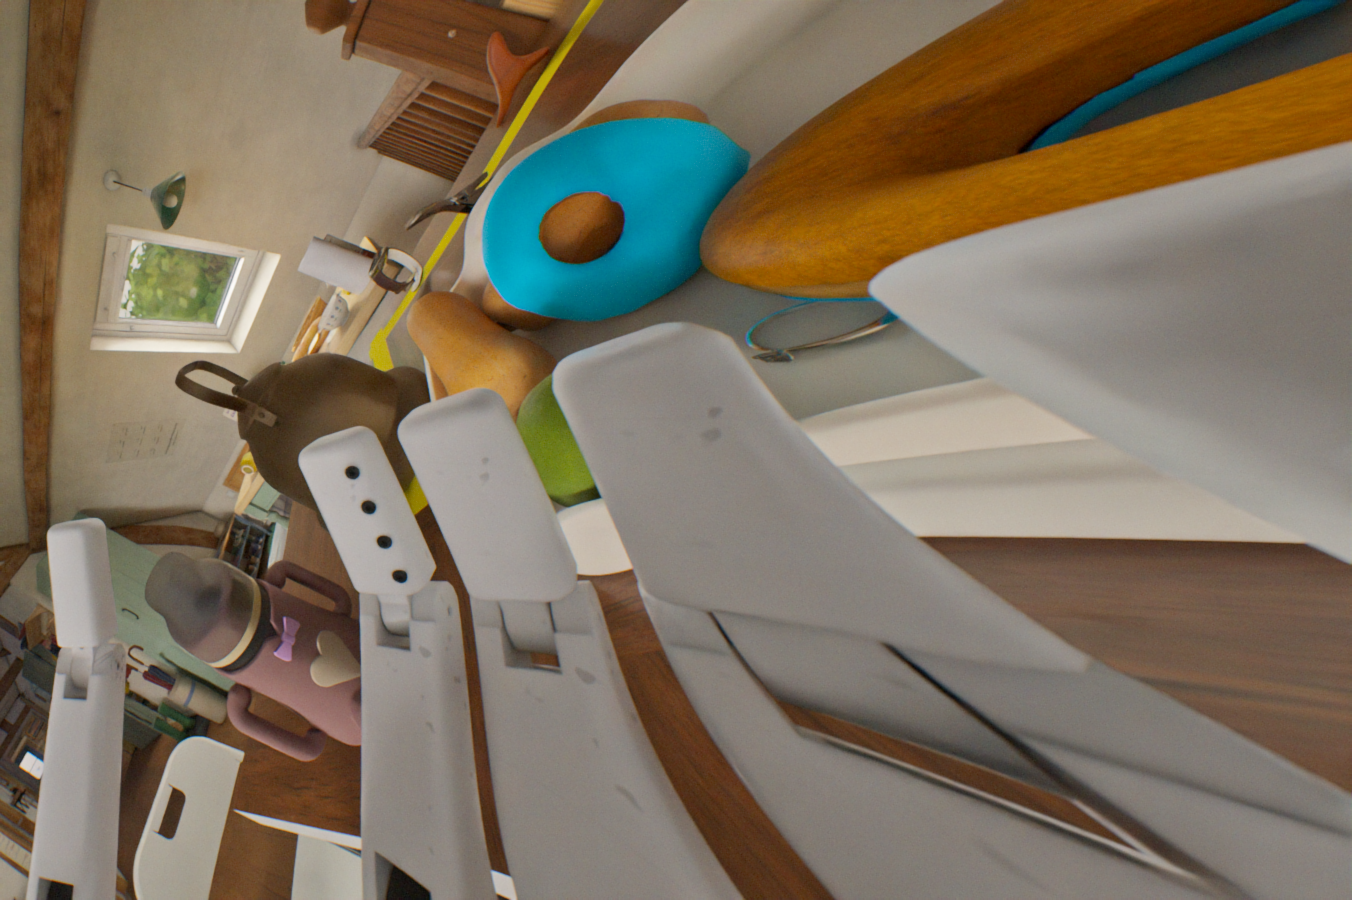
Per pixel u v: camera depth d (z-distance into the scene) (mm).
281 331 2536
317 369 364
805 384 93
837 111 94
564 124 273
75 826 56
